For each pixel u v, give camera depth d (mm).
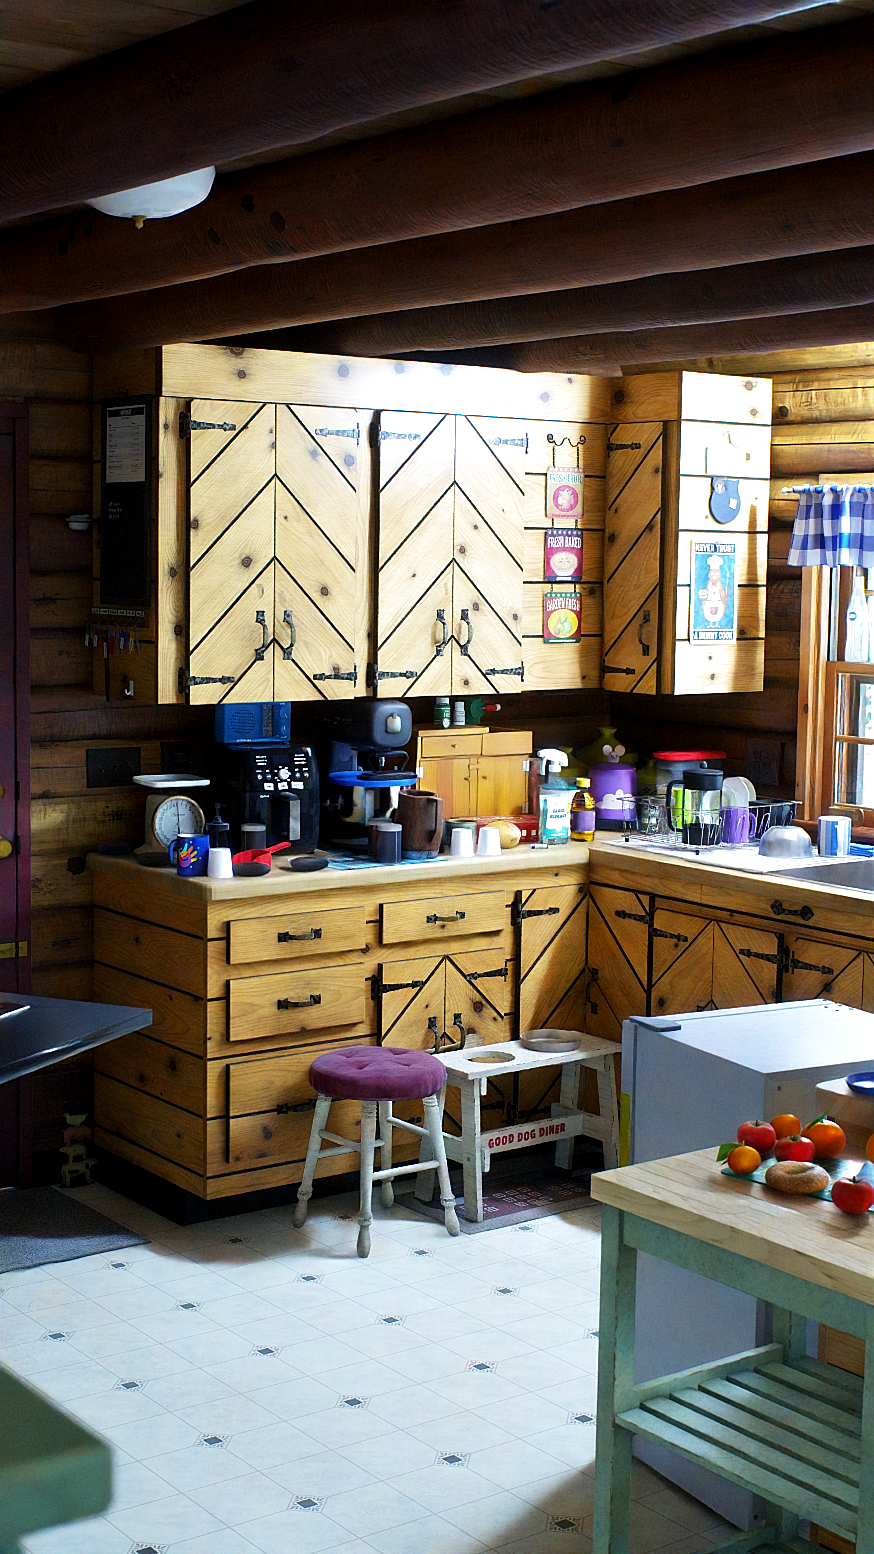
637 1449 4025
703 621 6067
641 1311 3997
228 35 2559
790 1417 3040
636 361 5597
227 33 2562
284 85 2480
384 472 5723
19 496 5486
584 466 6175
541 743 6653
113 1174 5738
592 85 2967
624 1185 2987
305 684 5634
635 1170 3060
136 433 5395
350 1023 5523
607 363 5675
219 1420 4209
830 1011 4122
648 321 4656
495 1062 5828
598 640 6271
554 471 6099
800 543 6019
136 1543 3677
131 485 5429
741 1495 3726
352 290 4467
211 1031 5290
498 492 5964
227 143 2678
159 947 5457
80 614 5643
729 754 6385
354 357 5638
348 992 5509
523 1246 5301
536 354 5839
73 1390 4346
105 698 5711
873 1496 2646
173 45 2663
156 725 5815
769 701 6241
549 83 2995
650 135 2842
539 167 3032
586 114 2931
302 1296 4921
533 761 6338
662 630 6069
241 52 2531
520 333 4998
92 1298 4884
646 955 5790
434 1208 5576
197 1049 5326
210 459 5395
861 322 4898
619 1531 3075
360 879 5491
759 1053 3766
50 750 5630
